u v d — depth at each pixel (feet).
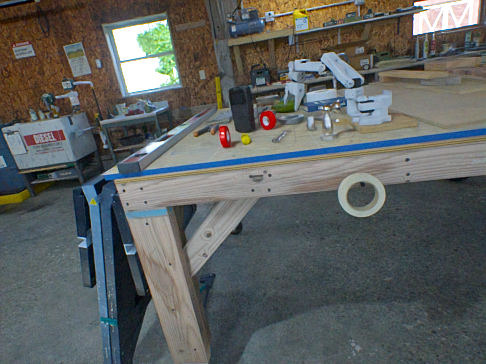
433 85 4.322
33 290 6.725
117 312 3.544
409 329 4.277
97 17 13.243
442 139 2.397
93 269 3.502
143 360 4.519
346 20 12.152
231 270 6.230
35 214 11.480
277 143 2.942
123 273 3.557
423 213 7.076
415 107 3.285
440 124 2.524
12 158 13.487
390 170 2.500
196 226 8.354
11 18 13.410
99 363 4.597
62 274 7.154
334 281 5.433
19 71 14.193
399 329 4.303
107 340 3.731
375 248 6.135
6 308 6.268
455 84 4.061
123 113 13.398
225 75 13.658
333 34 13.064
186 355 3.595
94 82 14.218
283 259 6.293
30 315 5.930
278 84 12.325
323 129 2.748
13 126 12.650
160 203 2.888
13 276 7.437
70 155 12.956
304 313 4.857
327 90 5.163
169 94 14.257
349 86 2.826
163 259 3.124
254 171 2.652
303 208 8.318
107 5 13.062
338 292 5.166
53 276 7.136
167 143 3.514
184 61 13.717
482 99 3.113
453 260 5.439
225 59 13.423
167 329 3.480
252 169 2.648
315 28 12.190
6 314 6.082
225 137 2.983
